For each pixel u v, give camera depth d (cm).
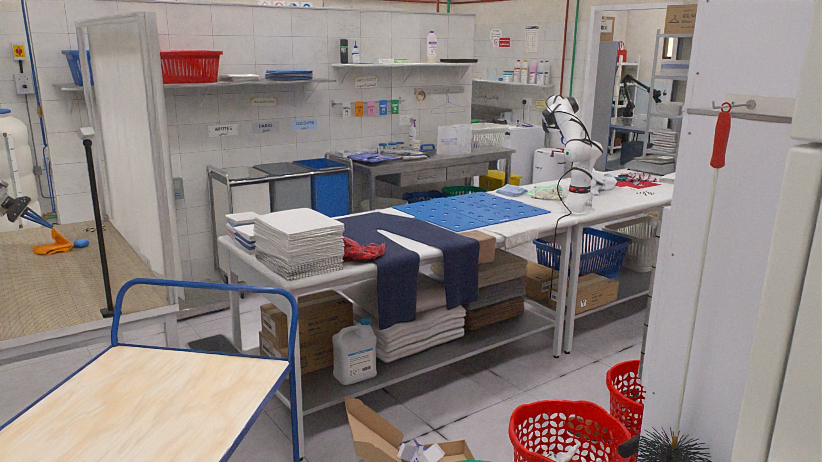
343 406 317.3
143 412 164.7
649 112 581.2
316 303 313.9
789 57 131.0
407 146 556.4
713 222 150.3
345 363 290.5
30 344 202.6
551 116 367.7
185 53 394.5
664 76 563.7
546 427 233.8
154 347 198.9
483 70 809.5
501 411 314.2
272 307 308.8
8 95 574.9
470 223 332.9
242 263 293.1
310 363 304.8
